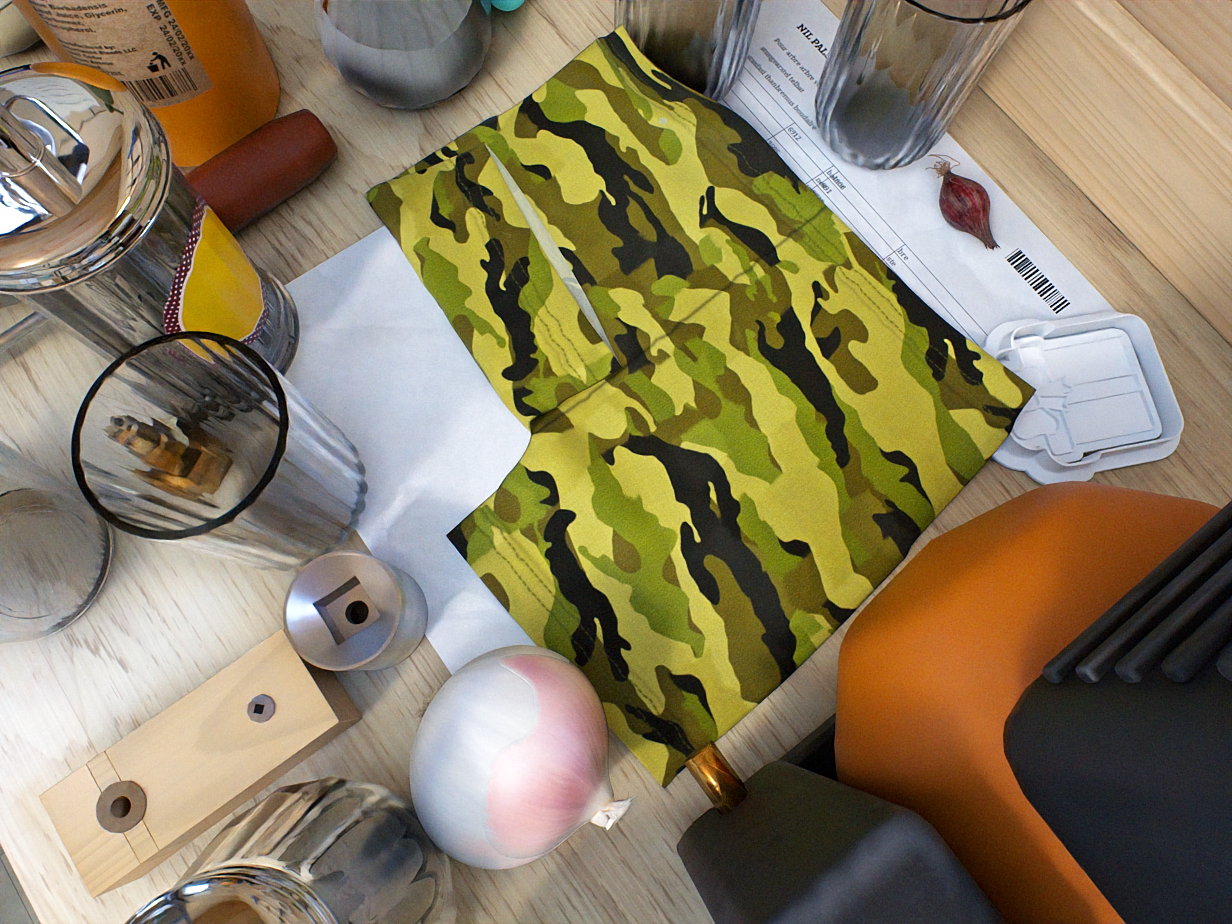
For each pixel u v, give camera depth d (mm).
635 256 381
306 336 367
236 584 337
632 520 344
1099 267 392
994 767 194
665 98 384
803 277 381
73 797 284
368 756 321
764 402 364
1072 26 355
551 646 332
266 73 381
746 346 371
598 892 311
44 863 307
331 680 318
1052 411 366
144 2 301
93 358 362
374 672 330
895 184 399
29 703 322
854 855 169
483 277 372
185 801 285
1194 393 375
